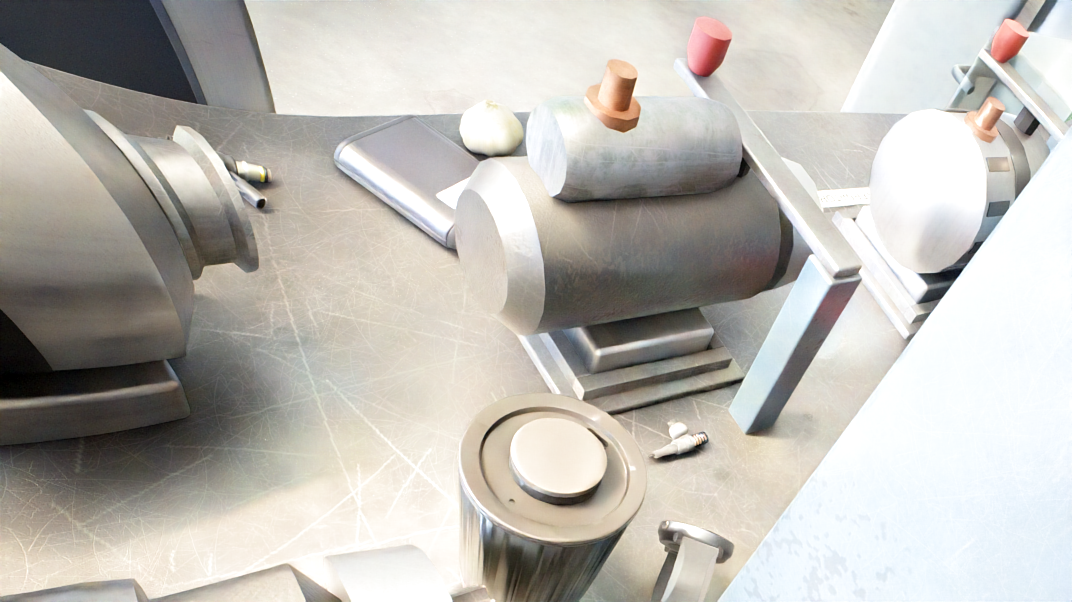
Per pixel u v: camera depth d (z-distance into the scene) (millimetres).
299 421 448
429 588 317
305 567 410
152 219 340
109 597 224
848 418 656
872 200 733
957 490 255
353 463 450
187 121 516
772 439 606
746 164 517
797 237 567
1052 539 234
